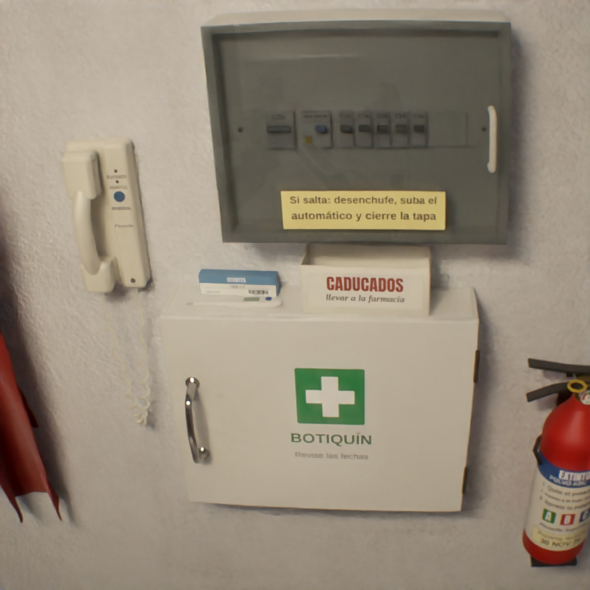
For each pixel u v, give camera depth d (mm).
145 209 1148
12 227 1203
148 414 1326
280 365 1116
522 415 1197
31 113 1107
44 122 1110
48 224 1188
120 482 1415
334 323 1069
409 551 1375
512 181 1027
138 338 1220
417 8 943
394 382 1096
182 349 1133
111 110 1084
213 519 1418
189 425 1139
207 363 1137
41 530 1527
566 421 1079
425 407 1107
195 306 1133
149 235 1167
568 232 1044
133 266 1154
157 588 1546
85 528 1496
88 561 1545
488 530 1322
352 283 1053
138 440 1358
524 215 1046
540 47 933
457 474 1154
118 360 1284
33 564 1589
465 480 1150
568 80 945
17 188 1169
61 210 1173
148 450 1365
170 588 1538
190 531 1444
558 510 1122
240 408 1164
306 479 1207
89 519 1481
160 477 1390
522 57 945
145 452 1368
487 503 1293
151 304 1222
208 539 1446
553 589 1370
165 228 1157
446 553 1364
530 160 1008
